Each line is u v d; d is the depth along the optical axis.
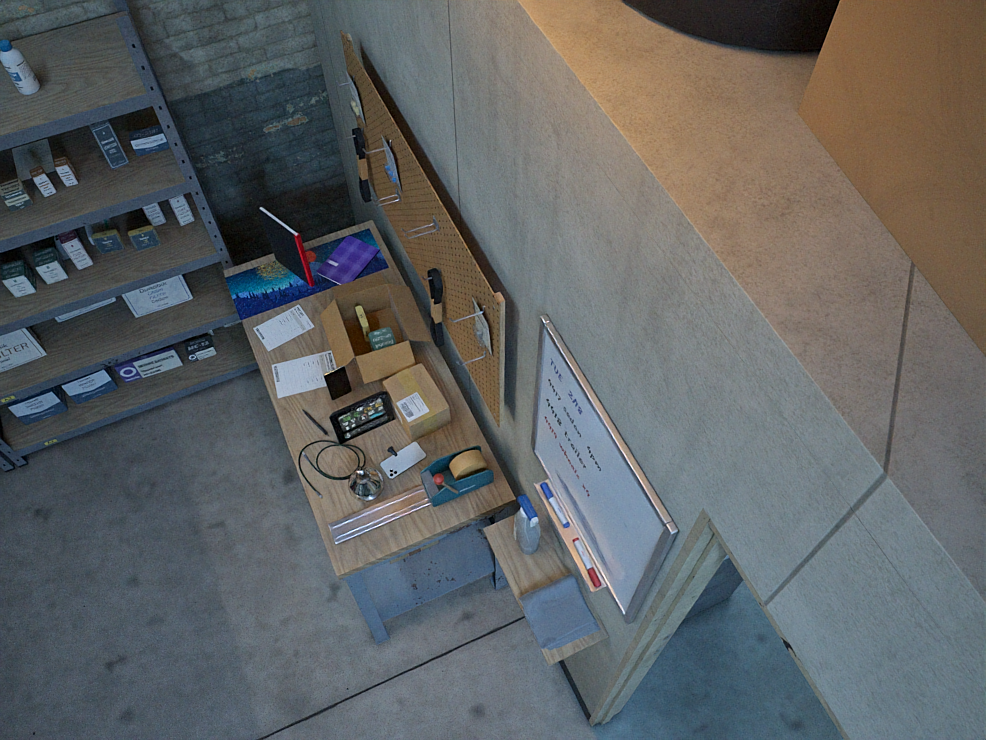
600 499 1.886
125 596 3.411
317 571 3.465
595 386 1.673
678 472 1.437
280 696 3.207
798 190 1.115
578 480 1.999
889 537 0.934
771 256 1.056
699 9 1.215
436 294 2.397
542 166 1.499
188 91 3.143
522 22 1.347
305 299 3.077
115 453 3.751
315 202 3.864
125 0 2.729
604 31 1.291
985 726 0.896
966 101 0.895
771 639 3.314
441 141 2.068
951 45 0.892
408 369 2.787
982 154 0.894
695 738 3.124
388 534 2.601
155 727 3.149
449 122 1.942
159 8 2.847
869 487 0.934
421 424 2.703
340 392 2.837
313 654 3.289
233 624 3.351
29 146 2.990
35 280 3.144
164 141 2.947
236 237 3.825
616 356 1.506
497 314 1.965
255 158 3.522
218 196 3.595
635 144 1.161
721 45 1.273
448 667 3.262
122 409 3.732
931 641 0.932
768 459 1.126
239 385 3.936
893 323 1.002
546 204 1.551
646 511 1.625
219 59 3.097
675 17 1.250
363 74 2.367
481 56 1.581
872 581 0.999
